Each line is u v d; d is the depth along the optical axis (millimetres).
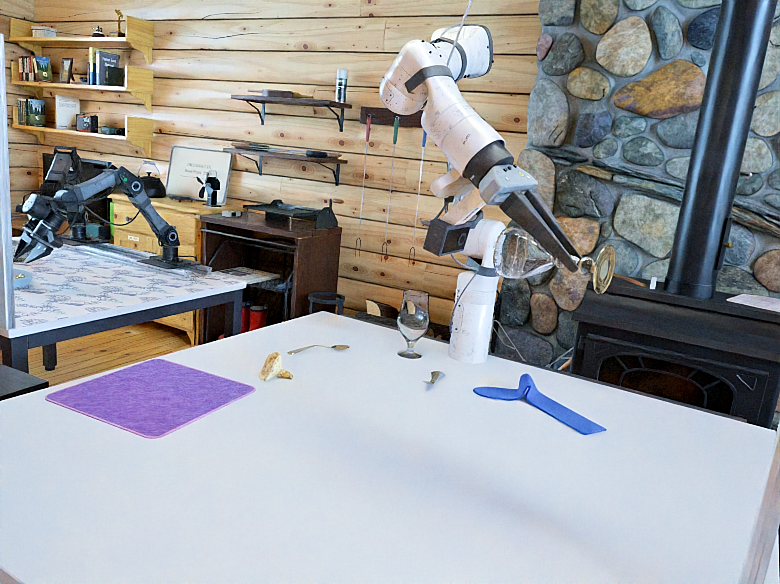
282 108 3663
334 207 3592
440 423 1097
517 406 1207
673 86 2567
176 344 3839
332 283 3591
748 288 2553
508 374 1383
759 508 621
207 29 3841
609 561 756
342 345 1452
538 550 764
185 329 3796
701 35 2507
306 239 3281
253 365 1289
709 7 2501
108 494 793
